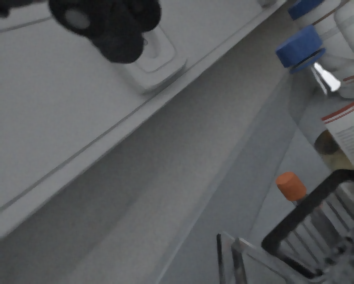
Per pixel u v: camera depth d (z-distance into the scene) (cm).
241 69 48.5
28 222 21.4
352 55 40.6
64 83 21.1
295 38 21.5
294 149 43.5
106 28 7.5
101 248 24.1
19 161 17.6
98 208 25.0
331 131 22.1
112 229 25.2
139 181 28.5
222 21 38.9
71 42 22.7
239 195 34.2
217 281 27.9
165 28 28.8
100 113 22.2
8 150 17.4
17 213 16.6
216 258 28.7
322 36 41.4
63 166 19.1
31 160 18.0
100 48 8.4
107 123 22.3
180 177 32.1
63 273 21.8
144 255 26.3
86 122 21.2
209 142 37.3
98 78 23.1
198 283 26.4
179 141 33.9
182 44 31.7
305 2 40.0
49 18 22.1
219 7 39.6
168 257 25.9
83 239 23.4
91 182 25.4
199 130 36.8
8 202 16.5
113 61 9.0
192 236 27.7
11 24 20.2
